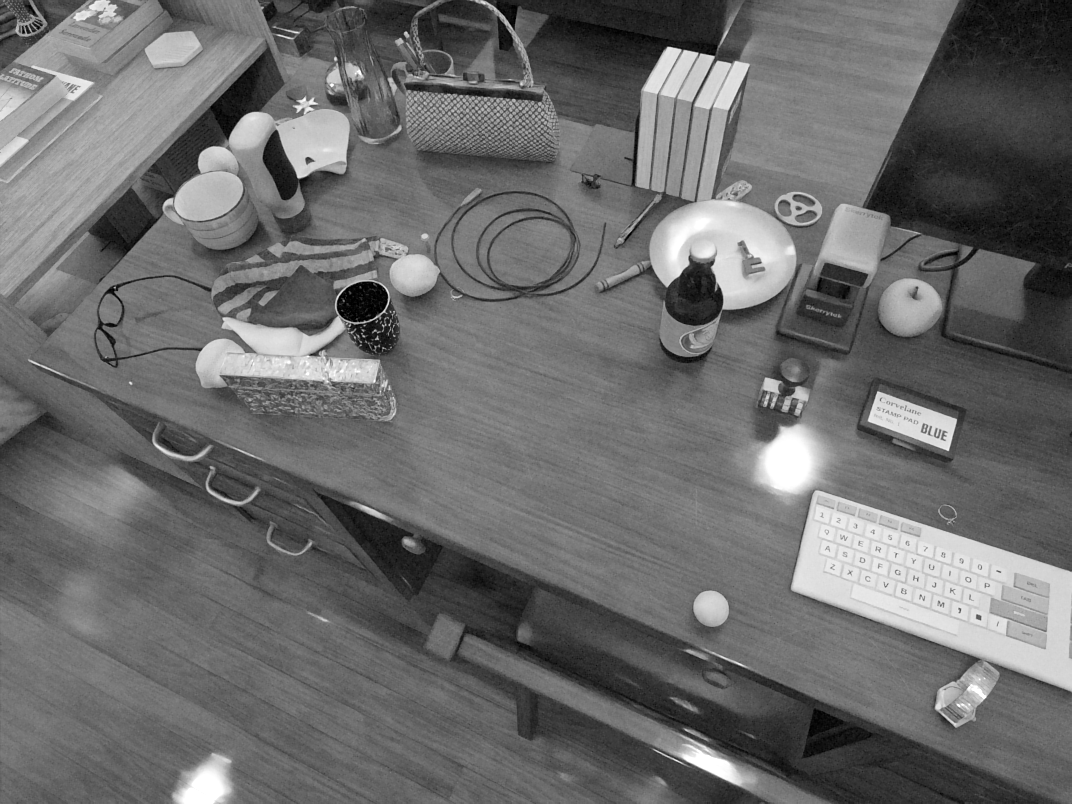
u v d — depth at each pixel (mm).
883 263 1049
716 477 896
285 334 1035
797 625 800
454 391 986
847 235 856
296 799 1422
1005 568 801
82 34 1314
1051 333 951
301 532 1475
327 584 1640
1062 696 747
